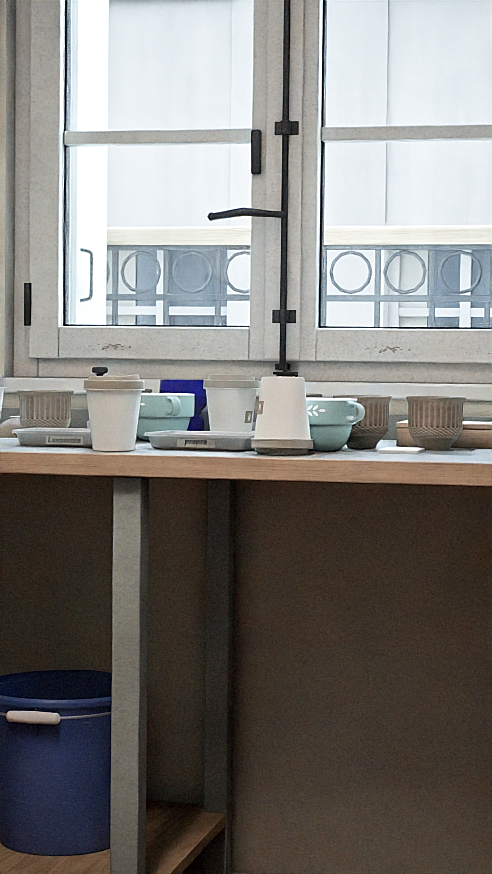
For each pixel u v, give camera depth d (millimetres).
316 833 3200
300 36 3155
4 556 3307
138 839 2612
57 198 3279
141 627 2603
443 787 3146
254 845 3226
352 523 3161
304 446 2568
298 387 2577
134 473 2560
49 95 3274
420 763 3153
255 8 3183
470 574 3119
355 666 3171
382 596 3155
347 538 3164
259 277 3202
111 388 2607
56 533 3283
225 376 2843
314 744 3193
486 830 3132
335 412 2654
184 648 3239
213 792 3174
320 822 3197
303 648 3190
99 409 2620
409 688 3151
